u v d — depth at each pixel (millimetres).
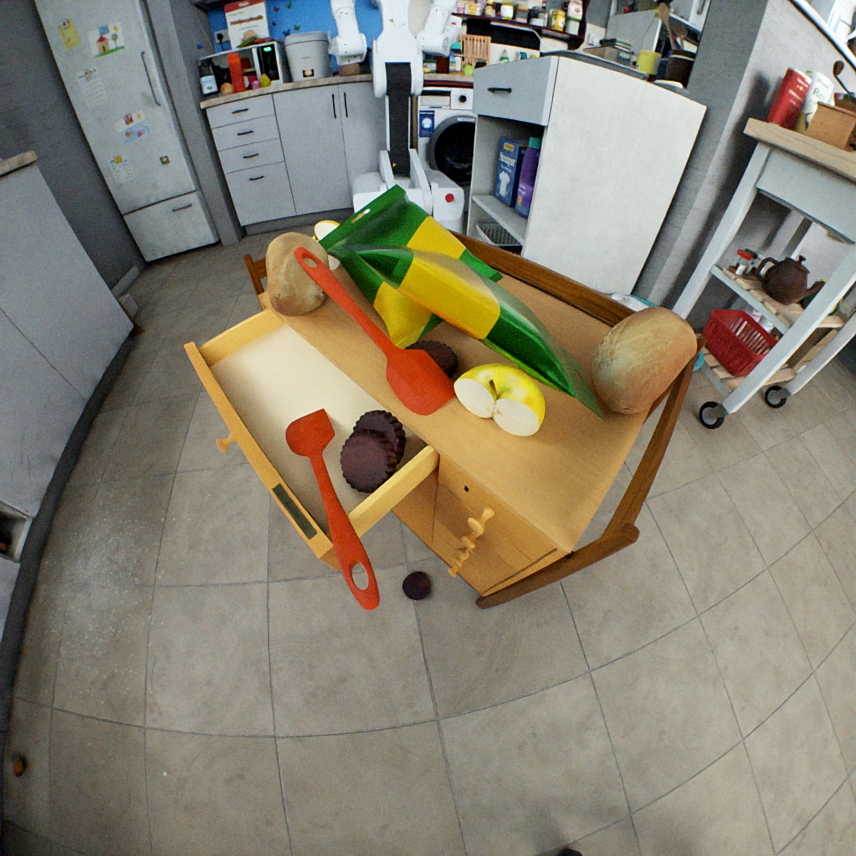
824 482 732
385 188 1204
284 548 674
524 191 900
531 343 215
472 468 255
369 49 1370
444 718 467
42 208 561
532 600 610
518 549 278
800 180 411
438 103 1447
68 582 541
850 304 1065
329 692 490
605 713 450
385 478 272
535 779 383
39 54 515
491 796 368
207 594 589
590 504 233
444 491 326
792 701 368
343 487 298
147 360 1091
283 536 691
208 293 1406
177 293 1437
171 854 225
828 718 308
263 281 1446
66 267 703
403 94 1069
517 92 593
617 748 401
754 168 507
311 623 575
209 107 1181
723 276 721
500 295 244
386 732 448
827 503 681
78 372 779
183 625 538
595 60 445
